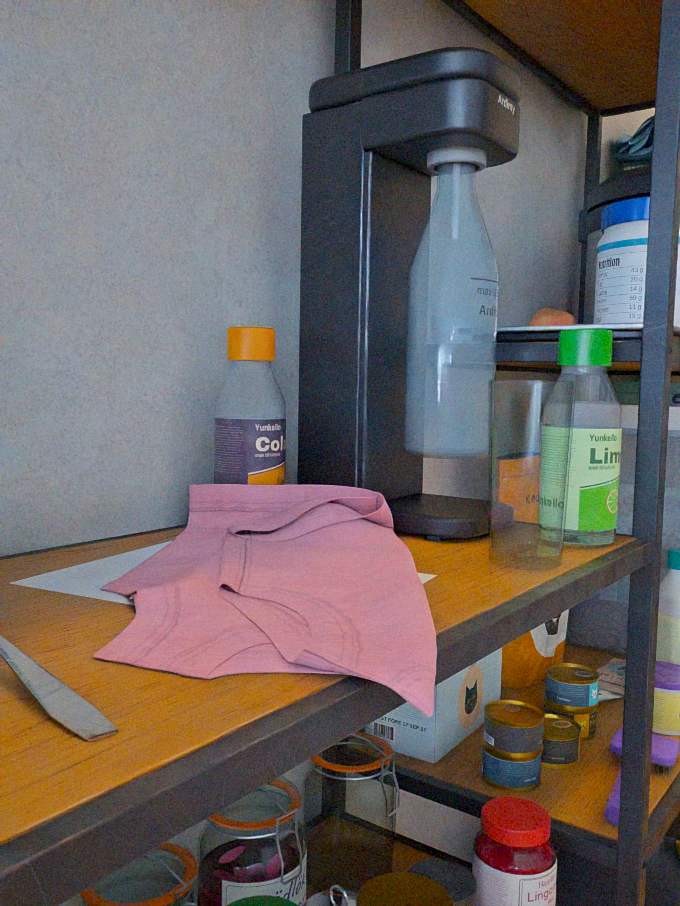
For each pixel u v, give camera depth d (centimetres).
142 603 47.5
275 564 58.8
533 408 146.9
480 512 73.7
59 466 68.2
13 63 62.6
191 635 42.7
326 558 61.2
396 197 77.3
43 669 36.0
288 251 89.8
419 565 61.6
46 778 28.0
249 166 84.0
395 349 79.0
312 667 38.3
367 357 75.3
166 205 75.5
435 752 94.4
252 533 68.7
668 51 70.9
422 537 72.9
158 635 42.9
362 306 75.1
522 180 136.7
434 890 61.0
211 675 37.5
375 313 75.8
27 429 65.5
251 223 84.8
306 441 79.9
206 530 72.9
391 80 71.2
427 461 117.5
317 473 79.3
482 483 132.3
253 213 84.9
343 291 76.2
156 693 35.6
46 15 64.6
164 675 37.8
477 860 75.9
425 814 124.0
